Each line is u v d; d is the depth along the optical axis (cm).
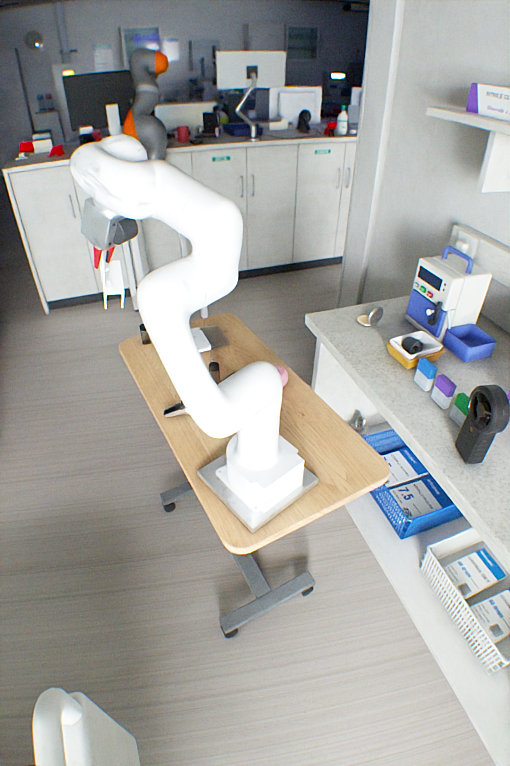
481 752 111.1
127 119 227.8
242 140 291.4
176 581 158.0
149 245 309.7
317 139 298.5
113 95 284.1
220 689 129.3
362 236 185.3
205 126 315.0
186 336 59.6
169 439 98.8
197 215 57.7
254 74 265.8
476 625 104.2
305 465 92.5
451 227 138.5
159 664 135.1
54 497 187.4
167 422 103.1
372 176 168.2
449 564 126.3
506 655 106.1
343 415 166.4
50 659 134.9
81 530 174.6
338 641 140.6
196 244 60.7
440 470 85.4
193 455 94.9
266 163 300.2
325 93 792.1
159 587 156.1
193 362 60.4
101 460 204.2
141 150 66.1
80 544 169.6
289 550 167.7
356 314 133.5
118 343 282.4
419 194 149.4
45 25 609.3
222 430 64.7
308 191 323.0
